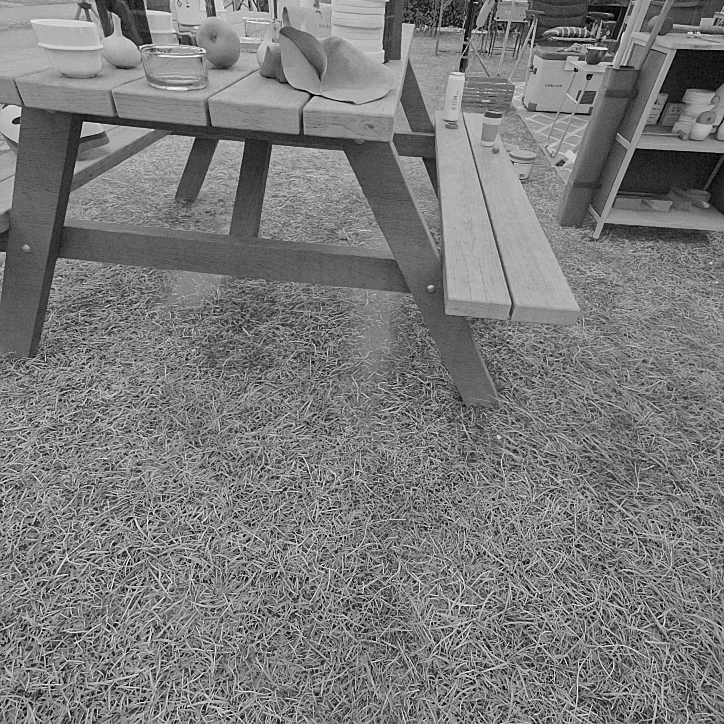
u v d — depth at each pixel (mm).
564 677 796
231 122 726
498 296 890
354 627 834
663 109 2154
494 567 932
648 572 945
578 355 1460
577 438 1211
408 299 1667
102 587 868
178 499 1014
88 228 1110
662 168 2308
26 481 1033
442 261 1053
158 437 1142
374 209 961
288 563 912
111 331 1457
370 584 884
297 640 810
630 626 856
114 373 1311
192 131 946
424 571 904
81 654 786
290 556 918
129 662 781
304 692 759
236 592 866
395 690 767
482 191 1365
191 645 797
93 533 947
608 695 776
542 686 779
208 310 1574
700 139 1934
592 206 2227
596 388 1356
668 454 1177
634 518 1028
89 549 922
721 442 1183
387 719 738
